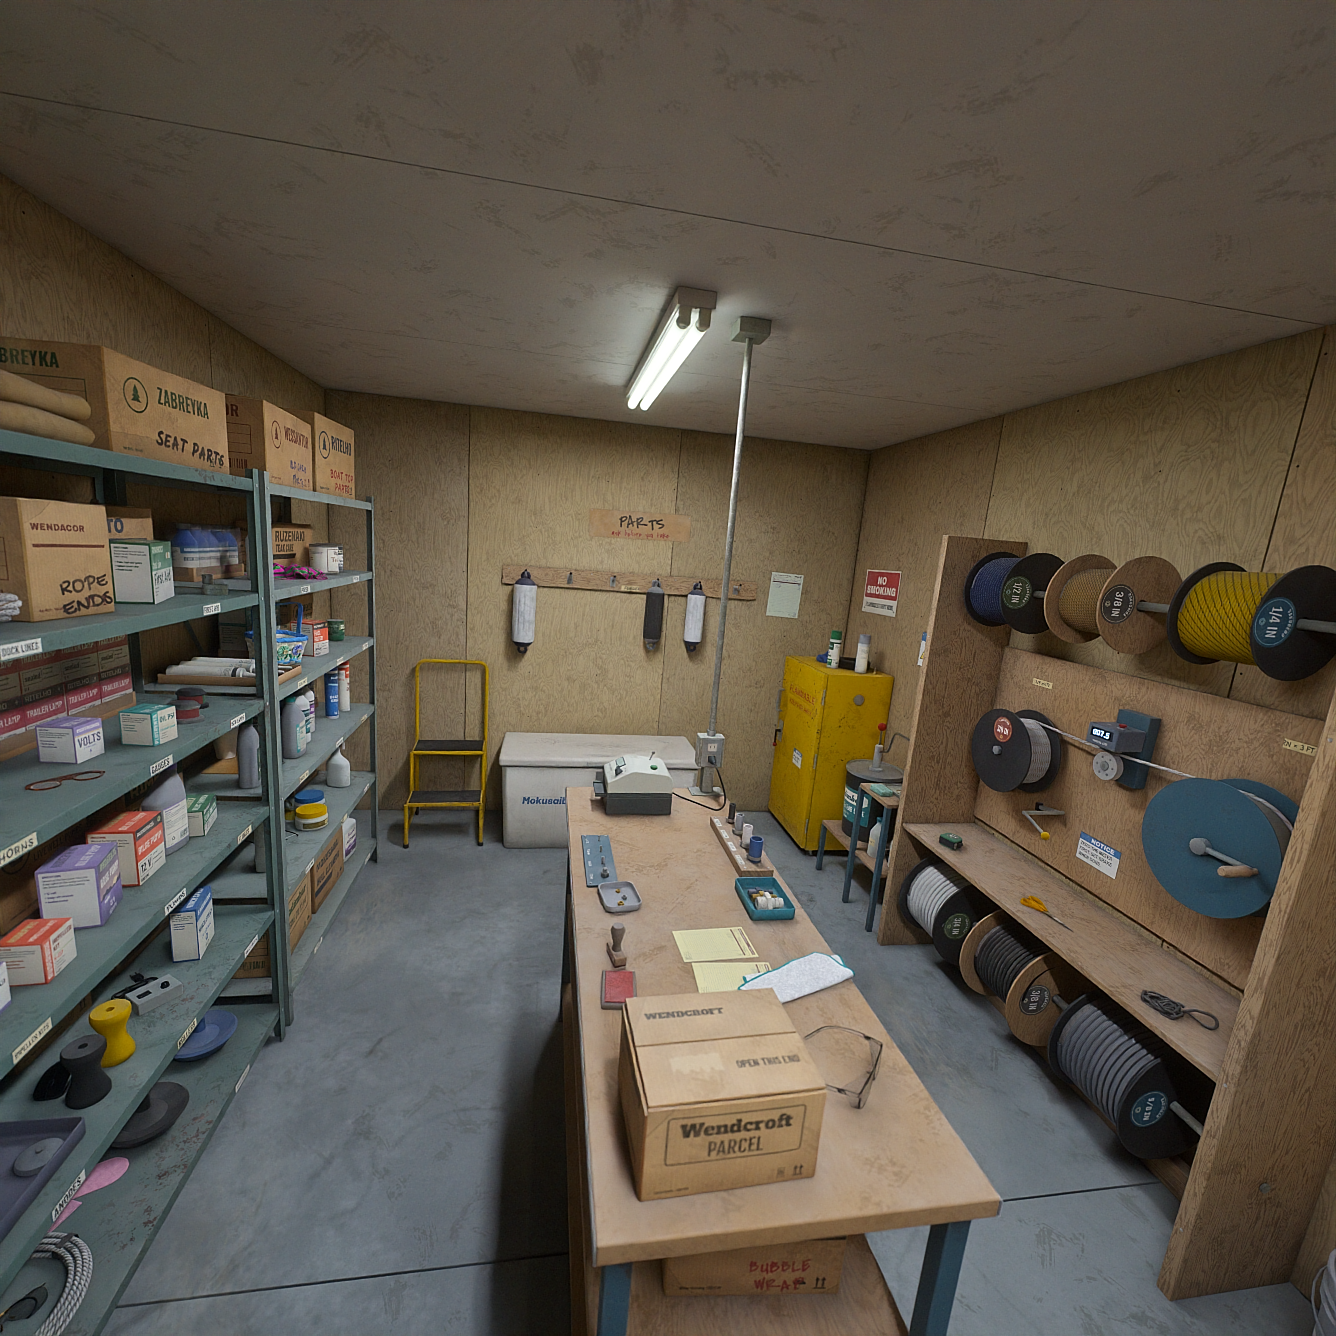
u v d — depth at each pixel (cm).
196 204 148.6
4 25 96.8
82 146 128.1
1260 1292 162.5
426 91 104.0
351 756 387.6
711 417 339.9
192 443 155.1
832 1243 106.0
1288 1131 152.3
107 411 128.9
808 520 403.7
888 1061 110.4
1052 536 253.5
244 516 259.6
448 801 356.6
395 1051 216.0
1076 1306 156.1
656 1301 105.4
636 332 213.6
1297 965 140.8
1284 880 138.0
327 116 112.4
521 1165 180.3
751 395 286.1
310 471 232.9
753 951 137.7
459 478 364.4
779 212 132.2
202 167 132.4
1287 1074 147.9
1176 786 181.4
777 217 134.2
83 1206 148.9
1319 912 138.4
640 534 387.7
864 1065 109.1
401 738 390.3
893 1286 157.3
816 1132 86.7
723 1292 106.7
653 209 134.9
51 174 140.1
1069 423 247.4
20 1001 113.7
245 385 255.9
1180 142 102.0
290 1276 149.5
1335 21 78.6
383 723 386.6
